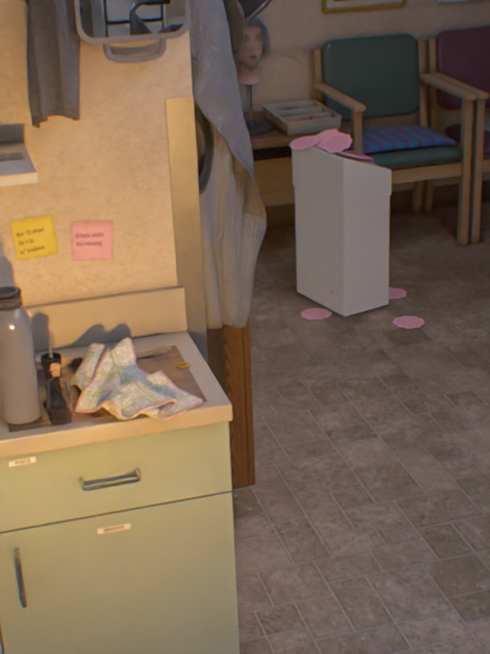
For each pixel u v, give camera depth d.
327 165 4.348
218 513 2.089
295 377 4.034
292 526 3.179
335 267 4.471
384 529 3.149
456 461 3.467
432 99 5.432
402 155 4.979
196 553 2.108
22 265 2.160
